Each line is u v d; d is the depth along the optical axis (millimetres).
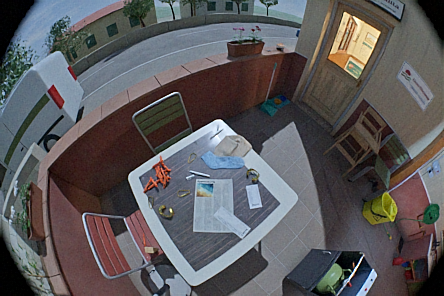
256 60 1468
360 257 447
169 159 838
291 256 1063
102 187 1254
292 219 1294
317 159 1710
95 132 840
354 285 349
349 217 1221
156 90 1010
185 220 646
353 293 285
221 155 860
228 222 650
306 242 1133
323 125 2088
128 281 749
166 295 731
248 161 849
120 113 927
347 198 1371
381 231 965
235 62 1299
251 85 1788
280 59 1700
